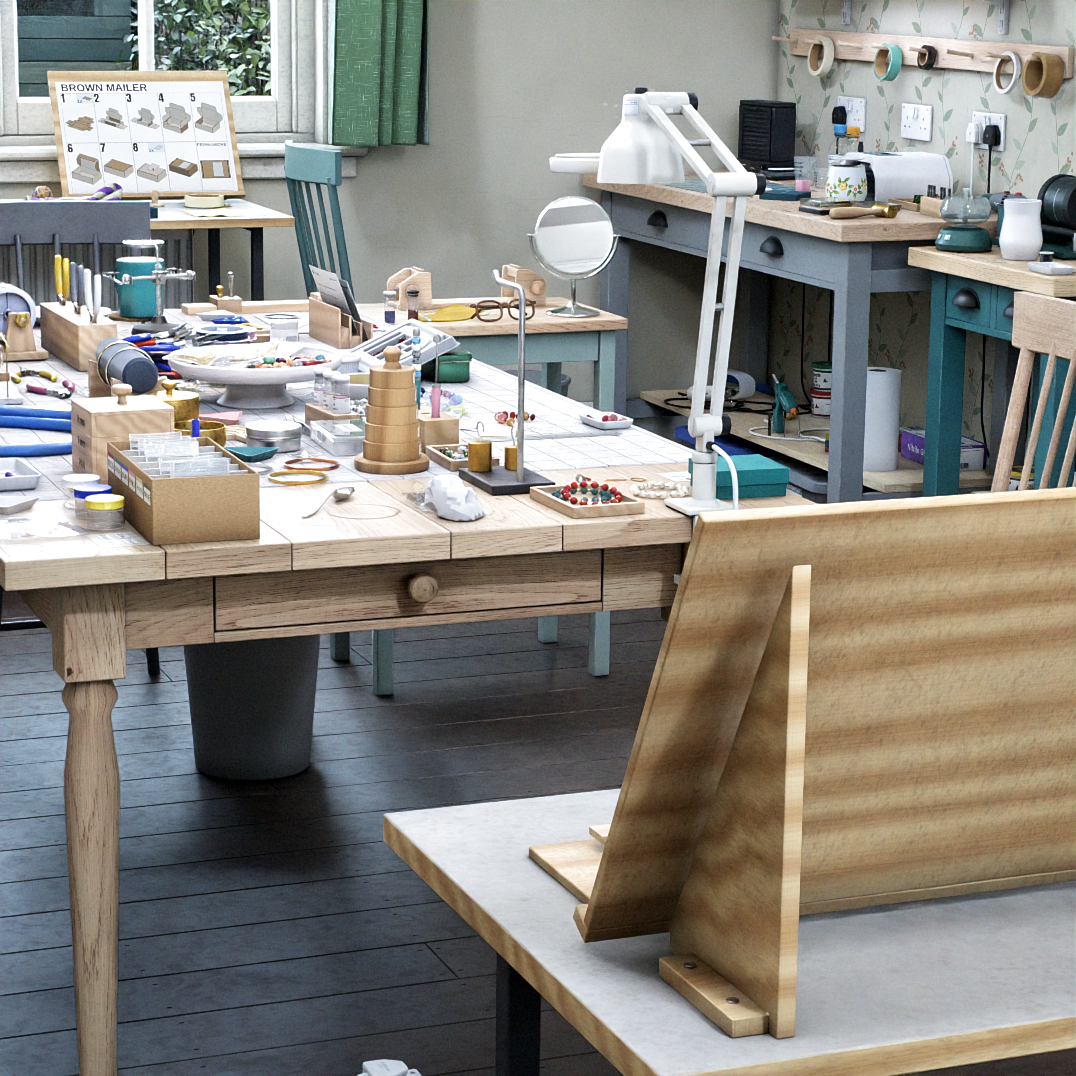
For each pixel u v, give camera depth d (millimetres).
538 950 1700
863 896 1755
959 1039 1582
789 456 6830
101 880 2992
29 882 4059
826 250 6101
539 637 5522
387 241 7186
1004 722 1684
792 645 1516
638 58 7342
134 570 2850
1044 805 1753
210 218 6275
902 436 6499
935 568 1569
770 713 1545
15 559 2808
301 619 3018
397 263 7209
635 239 7102
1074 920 1767
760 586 1531
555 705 5053
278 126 7108
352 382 3812
